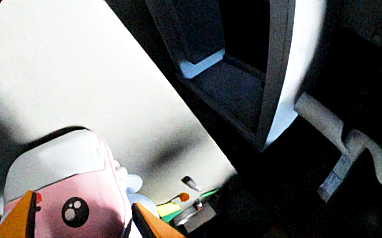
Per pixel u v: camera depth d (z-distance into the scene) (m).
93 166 0.071
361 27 0.440
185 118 0.168
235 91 1.747
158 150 0.177
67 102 0.081
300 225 2.158
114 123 0.117
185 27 0.661
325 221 1.936
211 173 0.365
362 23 0.413
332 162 2.394
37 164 0.060
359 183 1.838
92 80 0.084
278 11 0.181
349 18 0.479
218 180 0.468
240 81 1.673
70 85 0.076
